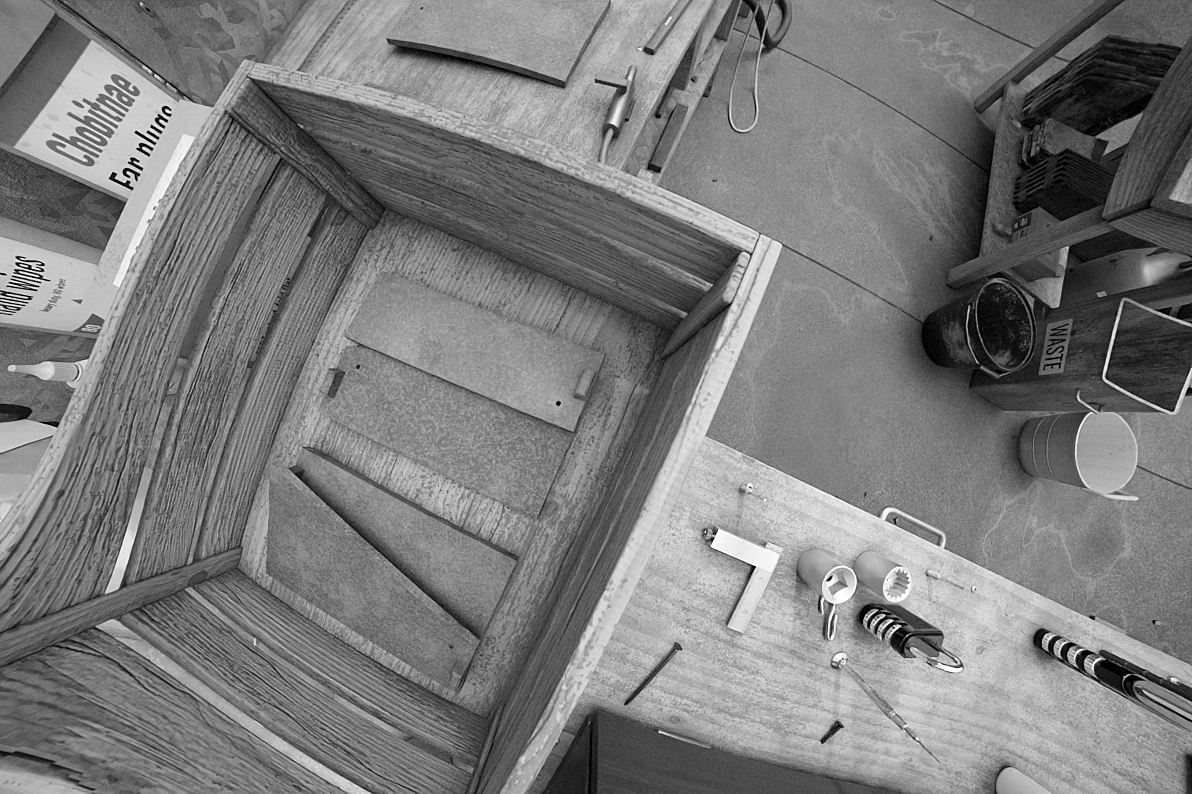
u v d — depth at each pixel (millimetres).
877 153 1219
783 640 306
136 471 212
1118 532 1129
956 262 1193
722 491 314
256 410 317
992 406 1163
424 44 371
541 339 342
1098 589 1115
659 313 319
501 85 389
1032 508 1139
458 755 285
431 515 341
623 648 306
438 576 336
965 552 1132
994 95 1145
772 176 1211
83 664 192
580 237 243
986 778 292
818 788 266
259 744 202
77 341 341
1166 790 292
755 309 170
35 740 166
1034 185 960
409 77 392
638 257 241
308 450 338
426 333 340
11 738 165
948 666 212
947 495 1145
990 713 297
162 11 303
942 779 293
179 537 265
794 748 298
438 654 314
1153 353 761
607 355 357
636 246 220
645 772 239
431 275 362
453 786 249
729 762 276
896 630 261
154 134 265
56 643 196
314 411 355
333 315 361
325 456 344
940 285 1187
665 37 390
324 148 262
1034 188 966
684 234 183
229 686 227
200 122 255
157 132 266
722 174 1210
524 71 380
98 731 173
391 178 275
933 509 1143
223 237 222
